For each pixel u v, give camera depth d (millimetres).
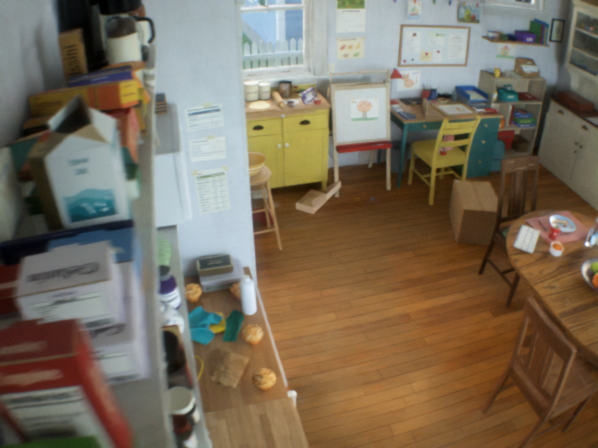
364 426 2619
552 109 4887
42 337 290
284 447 1572
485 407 2608
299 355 3075
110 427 333
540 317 1937
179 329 1121
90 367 311
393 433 2570
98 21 1390
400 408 2711
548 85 5199
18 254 570
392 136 5097
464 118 4465
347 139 4436
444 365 2963
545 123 5045
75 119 571
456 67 4782
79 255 441
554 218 2974
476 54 4741
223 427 1638
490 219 3840
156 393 453
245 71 4333
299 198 4627
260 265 3822
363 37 4359
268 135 4224
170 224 1593
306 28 4227
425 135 5194
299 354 3082
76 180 553
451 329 3220
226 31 1717
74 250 447
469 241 3994
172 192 1527
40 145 638
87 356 309
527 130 5331
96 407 316
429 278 3666
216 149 1996
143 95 1019
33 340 288
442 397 2757
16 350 279
